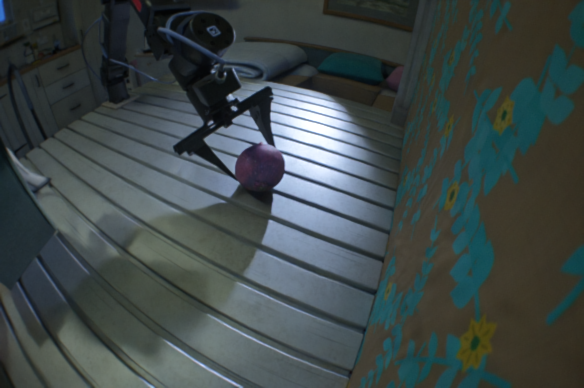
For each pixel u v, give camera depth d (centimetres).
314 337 22.6
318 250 30.7
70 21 167.8
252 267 28.3
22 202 21.2
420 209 21.5
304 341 22.2
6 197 18.5
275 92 68.1
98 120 53.6
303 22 148.7
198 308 23.9
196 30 24.4
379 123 58.7
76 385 14.3
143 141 46.6
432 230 16.2
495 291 6.6
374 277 28.1
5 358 12.4
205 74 31.6
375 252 30.8
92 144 45.1
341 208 36.3
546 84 5.8
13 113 138.6
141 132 49.0
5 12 105.3
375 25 131.7
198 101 31.9
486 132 11.2
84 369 15.9
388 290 21.9
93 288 23.0
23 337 15.5
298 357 21.9
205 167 42.5
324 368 21.1
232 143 47.1
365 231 33.4
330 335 22.8
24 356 13.9
